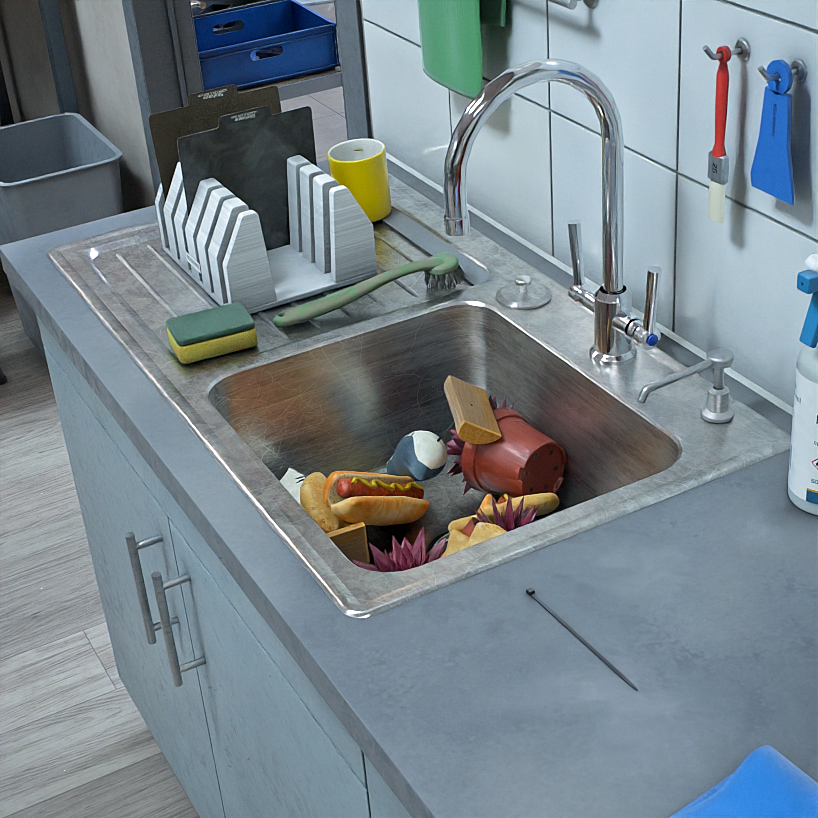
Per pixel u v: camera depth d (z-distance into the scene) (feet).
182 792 7.759
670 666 3.976
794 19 4.434
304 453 5.824
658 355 5.400
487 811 3.577
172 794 7.752
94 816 7.657
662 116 5.179
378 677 4.020
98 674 8.618
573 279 5.494
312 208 6.155
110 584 7.390
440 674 4.013
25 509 10.156
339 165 6.487
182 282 6.270
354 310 5.937
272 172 6.244
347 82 7.509
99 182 11.095
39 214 10.984
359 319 5.867
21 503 10.224
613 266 5.218
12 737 8.211
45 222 11.038
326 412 5.801
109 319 5.963
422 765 3.725
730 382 5.225
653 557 4.391
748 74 4.700
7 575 9.515
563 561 4.405
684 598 4.217
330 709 4.476
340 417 5.842
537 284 5.923
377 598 4.300
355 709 3.918
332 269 6.081
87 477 7.037
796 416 4.414
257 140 6.140
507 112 6.134
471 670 4.018
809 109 4.496
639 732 3.771
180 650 6.294
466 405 5.513
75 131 12.034
